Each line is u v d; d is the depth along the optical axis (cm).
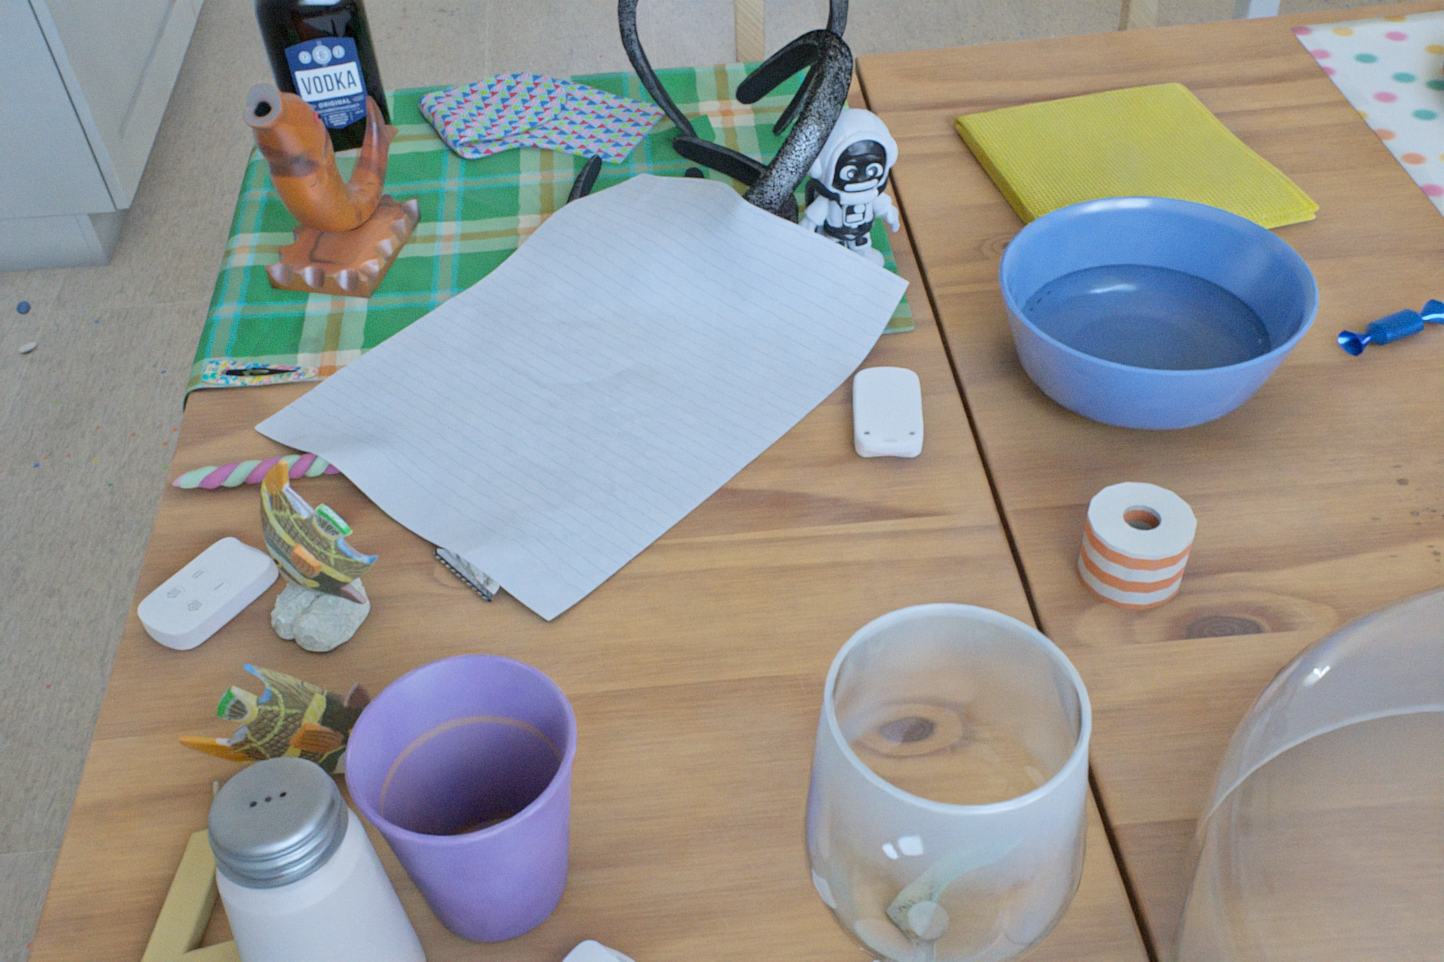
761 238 74.5
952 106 92.4
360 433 71.3
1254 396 71.0
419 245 83.6
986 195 84.9
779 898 52.4
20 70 193.4
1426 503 65.3
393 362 75.8
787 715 58.3
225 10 274.9
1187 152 85.5
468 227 84.8
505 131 91.1
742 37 142.6
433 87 96.4
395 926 47.4
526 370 74.9
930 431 70.2
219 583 63.3
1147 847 53.3
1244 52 95.3
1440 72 91.9
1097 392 65.5
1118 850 53.6
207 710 59.9
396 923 47.5
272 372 75.0
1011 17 259.7
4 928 137.2
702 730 57.9
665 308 77.5
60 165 203.5
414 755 51.0
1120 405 65.7
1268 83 92.3
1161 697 58.2
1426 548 63.4
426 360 75.8
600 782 56.3
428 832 52.9
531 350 75.9
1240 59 94.7
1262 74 93.2
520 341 76.5
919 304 77.6
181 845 55.3
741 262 75.6
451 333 77.4
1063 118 88.5
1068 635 60.6
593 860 53.9
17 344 202.3
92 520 176.2
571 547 65.3
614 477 68.7
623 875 53.4
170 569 65.8
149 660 62.0
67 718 154.6
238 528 67.5
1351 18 97.7
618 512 66.9
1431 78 91.5
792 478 68.3
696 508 67.1
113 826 56.1
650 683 59.8
